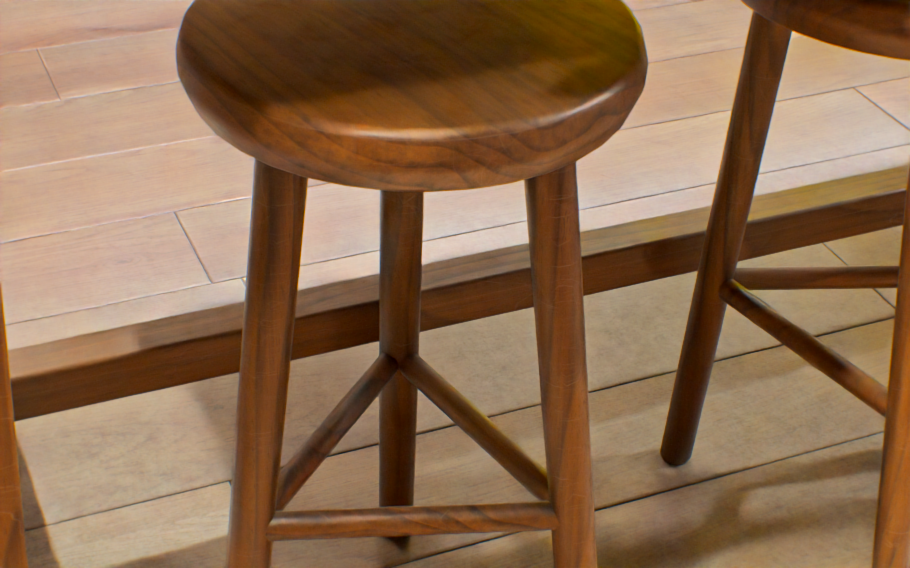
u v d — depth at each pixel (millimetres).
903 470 1322
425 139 990
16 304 1737
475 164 998
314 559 1431
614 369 1678
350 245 1857
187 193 1939
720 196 1433
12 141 2028
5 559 1009
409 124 996
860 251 1885
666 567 1438
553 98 1032
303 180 1094
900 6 1174
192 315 1373
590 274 1480
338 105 1013
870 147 2096
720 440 1588
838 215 1572
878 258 1874
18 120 2074
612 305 1775
